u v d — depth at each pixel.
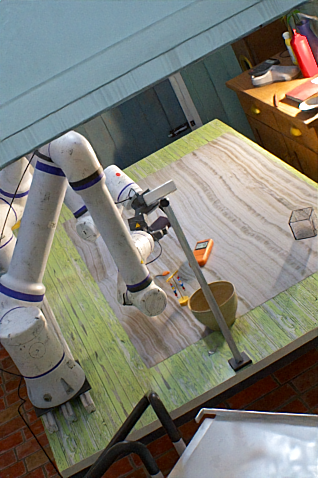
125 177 3.562
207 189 3.826
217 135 4.279
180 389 2.715
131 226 3.292
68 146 2.816
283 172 3.640
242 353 2.709
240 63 5.035
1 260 3.904
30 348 2.812
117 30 1.115
